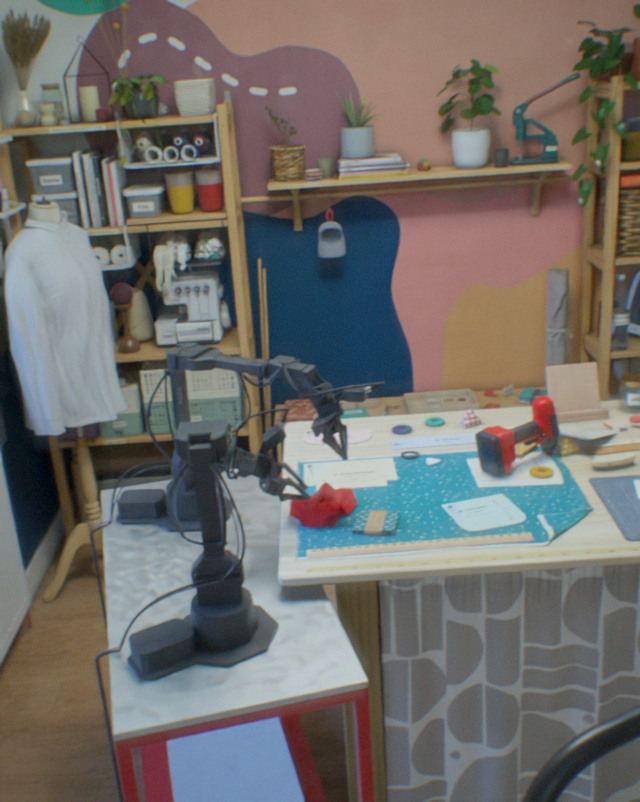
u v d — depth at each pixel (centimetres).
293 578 195.7
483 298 405.2
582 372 267.1
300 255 397.4
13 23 341.2
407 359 414.7
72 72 370.1
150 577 210.4
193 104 347.4
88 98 354.4
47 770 276.9
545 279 402.6
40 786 270.8
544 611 209.6
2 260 357.1
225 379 381.8
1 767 279.4
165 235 390.3
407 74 372.0
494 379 418.6
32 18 362.9
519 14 364.7
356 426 272.7
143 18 363.4
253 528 229.2
